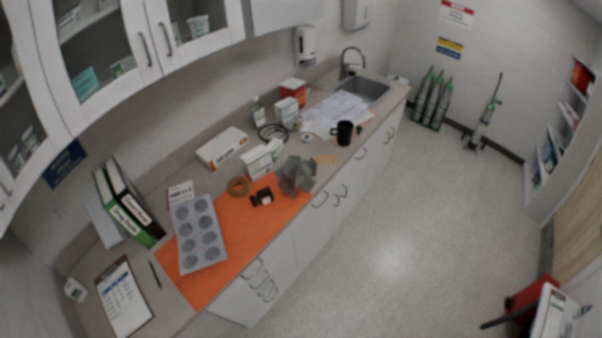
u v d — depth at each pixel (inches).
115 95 17.43
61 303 16.83
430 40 87.81
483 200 75.92
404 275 60.37
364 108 52.77
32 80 7.60
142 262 28.37
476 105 91.33
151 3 15.24
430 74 93.93
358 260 64.58
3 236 8.32
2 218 6.25
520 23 50.76
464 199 76.92
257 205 34.52
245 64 43.92
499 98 80.40
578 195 39.17
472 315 48.65
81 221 27.13
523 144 81.85
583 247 26.90
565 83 45.90
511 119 80.97
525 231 63.95
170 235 31.78
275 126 48.92
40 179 17.79
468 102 93.55
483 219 70.30
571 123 42.60
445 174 85.67
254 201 34.01
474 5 62.13
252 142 45.62
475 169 87.06
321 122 49.18
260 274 37.33
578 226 34.03
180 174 40.35
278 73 52.89
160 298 25.03
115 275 26.06
